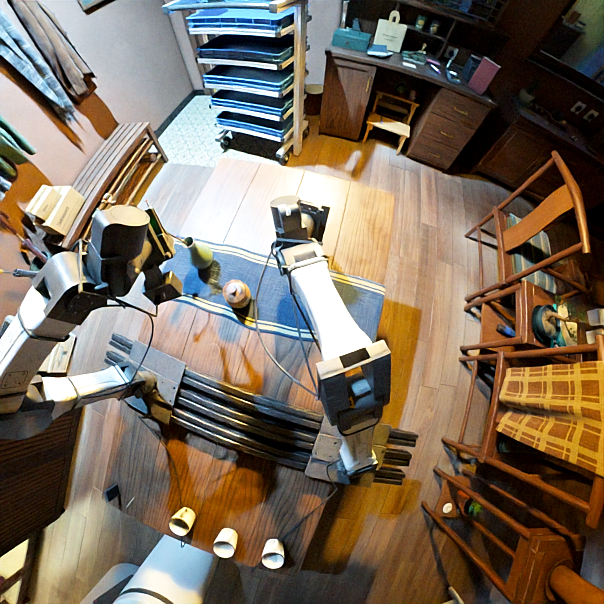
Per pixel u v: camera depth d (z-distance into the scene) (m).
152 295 0.395
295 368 0.657
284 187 0.821
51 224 0.987
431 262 1.548
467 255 1.571
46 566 0.858
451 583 0.897
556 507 0.991
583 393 0.479
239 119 1.556
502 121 1.295
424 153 1.665
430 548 0.995
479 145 1.642
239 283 0.639
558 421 0.543
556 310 0.748
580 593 0.287
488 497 1.074
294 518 0.529
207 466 0.573
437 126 1.378
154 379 0.580
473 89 1.045
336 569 0.980
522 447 0.791
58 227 1.041
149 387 0.551
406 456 0.545
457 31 0.986
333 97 1.459
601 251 1.643
